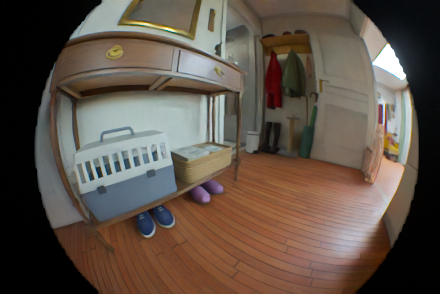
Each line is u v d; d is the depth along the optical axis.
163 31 0.391
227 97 1.806
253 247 0.347
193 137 0.821
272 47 1.257
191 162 0.500
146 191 0.341
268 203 0.612
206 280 0.205
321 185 0.716
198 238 0.387
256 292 0.153
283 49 1.224
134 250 0.238
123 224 0.338
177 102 0.657
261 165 1.146
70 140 0.169
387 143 0.969
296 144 1.543
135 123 0.479
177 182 0.525
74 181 0.177
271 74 1.367
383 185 0.362
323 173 0.901
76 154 0.128
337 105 0.928
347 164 0.960
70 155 0.173
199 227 0.447
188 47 0.318
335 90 0.889
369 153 0.558
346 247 0.178
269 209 0.563
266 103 1.706
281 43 1.166
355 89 0.677
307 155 1.299
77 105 0.174
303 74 1.098
